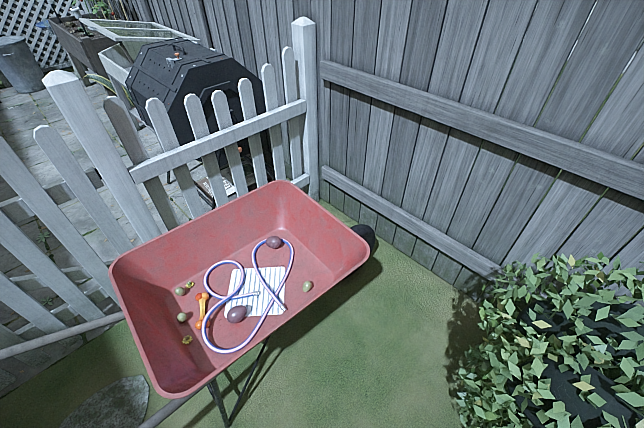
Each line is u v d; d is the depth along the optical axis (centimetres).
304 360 145.8
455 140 128.0
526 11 90.7
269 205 144.4
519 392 72.4
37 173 256.6
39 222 213.9
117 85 277.6
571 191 105.8
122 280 107.9
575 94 92.0
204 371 101.4
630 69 80.8
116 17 347.8
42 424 126.2
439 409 130.7
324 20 145.9
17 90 380.7
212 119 174.3
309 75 163.1
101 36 302.8
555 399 66.8
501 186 123.3
